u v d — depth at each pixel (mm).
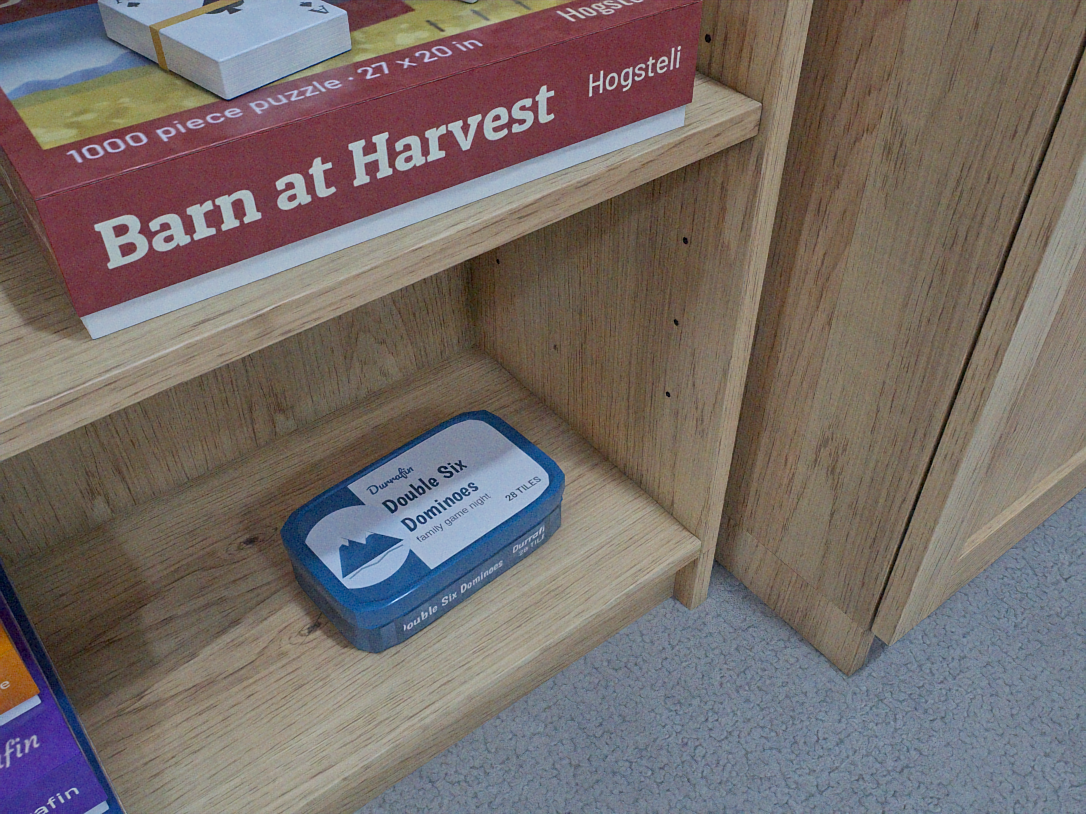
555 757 739
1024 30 466
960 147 517
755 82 537
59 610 727
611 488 810
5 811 496
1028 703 770
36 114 394
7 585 656
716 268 625
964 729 754
